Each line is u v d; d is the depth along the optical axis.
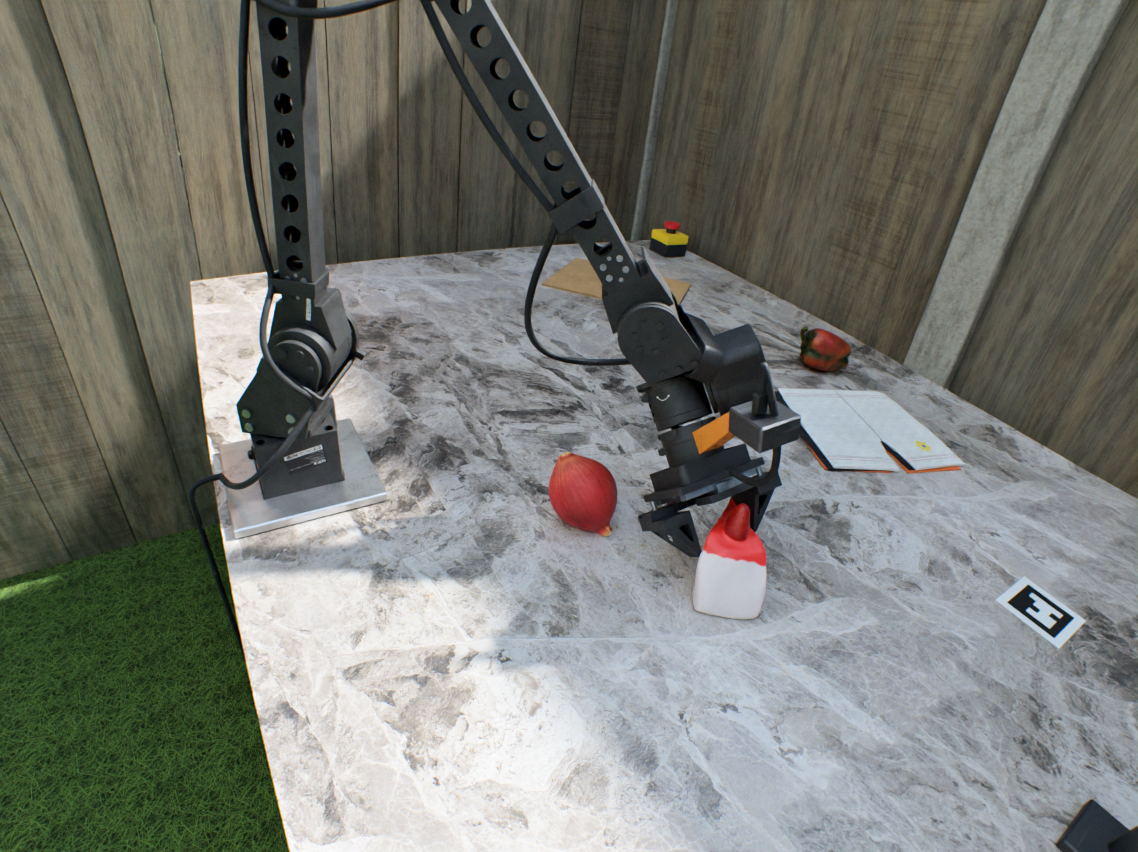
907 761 0.465
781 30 1.261
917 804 0.434
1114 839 0.411
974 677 0.542
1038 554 0.711
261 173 1.190
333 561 0.578
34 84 0.918
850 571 0.652
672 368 0.554
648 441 0.820
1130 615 0.634
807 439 0.866
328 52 1.133
